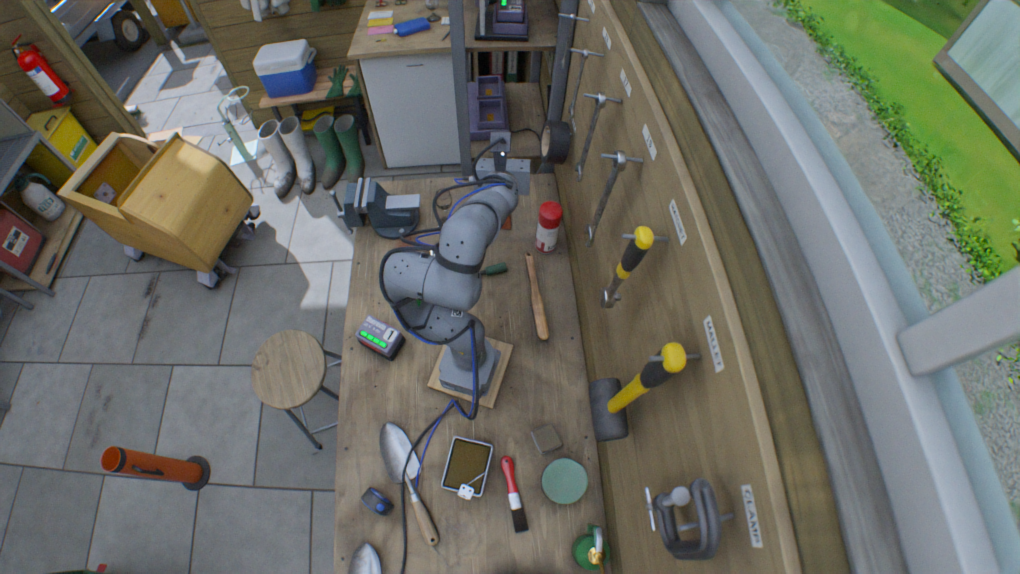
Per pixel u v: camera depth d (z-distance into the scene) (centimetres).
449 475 96.2
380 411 105.5
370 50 184.7
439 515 93.4
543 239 124.7
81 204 172.8
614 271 79.9
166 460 146.5
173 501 160.5
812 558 28.1
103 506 154.6
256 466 173.1
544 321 116.2
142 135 278.5
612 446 83.7
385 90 209.1
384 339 108.5
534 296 119.7
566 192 121.6
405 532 90.2
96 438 170.2
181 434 176.6
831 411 29.3
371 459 99.2
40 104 224.2
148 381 188.2
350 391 107.6
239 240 218.1
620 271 60.5
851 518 25.1
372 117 227.6
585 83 91.0
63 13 266.2
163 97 307.6
